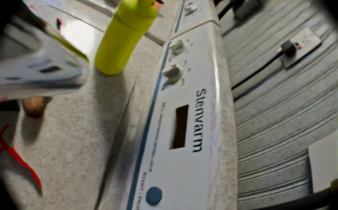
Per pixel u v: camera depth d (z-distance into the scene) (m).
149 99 0.350
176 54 0.399
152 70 0.434
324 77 0.207
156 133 0.273
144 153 0.261
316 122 0.201
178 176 0.201
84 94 0.287
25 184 0.151
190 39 0.408
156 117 0.298
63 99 0.256
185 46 0.390
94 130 0.270
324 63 0.212
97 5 0.435
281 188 0.208
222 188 0.165
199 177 0.184
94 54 0.339
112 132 0.289
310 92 0.231
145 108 0.339
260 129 0.309
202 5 0.568
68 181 0.202
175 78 0.326
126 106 0.358
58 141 0.221
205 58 0.319
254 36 0.448
